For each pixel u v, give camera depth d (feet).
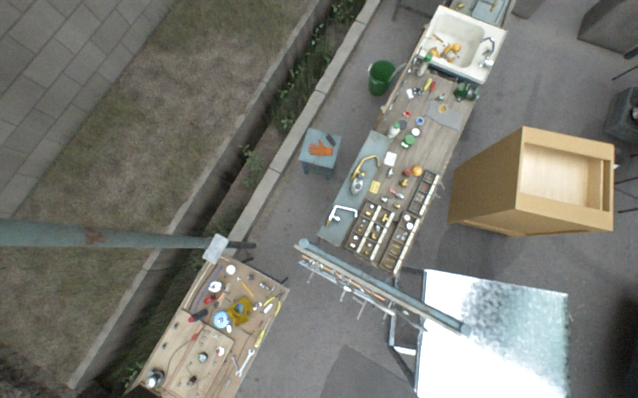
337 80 9.111
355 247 5.391
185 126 8.307
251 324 5.223
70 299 7.249
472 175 7.179
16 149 7.070
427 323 5.005
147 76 8.711
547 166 5.756
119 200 7.815
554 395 4.751
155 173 7.794
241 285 5.384
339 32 11.110
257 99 8.487
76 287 6.980
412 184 5.664
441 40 6.696
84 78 7.760
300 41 9.364
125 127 8.331
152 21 8.814
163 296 8.567
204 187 8.023
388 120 5.992
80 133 8.313
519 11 9.371
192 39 8.999
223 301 5.325
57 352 6.973
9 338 6.977
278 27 8.952
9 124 6.698
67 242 2.087
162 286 8.517
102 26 7.560
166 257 7.906
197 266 8.943
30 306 6.904
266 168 9.888
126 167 8.044
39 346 7.014
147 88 8.618
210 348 5.099
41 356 6.967
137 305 7.680
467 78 6.045
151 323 8.812
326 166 6.923
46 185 7.675
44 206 7.830
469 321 5.038
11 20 5.896
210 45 8.917
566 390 4.764
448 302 5.116
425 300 5.132
